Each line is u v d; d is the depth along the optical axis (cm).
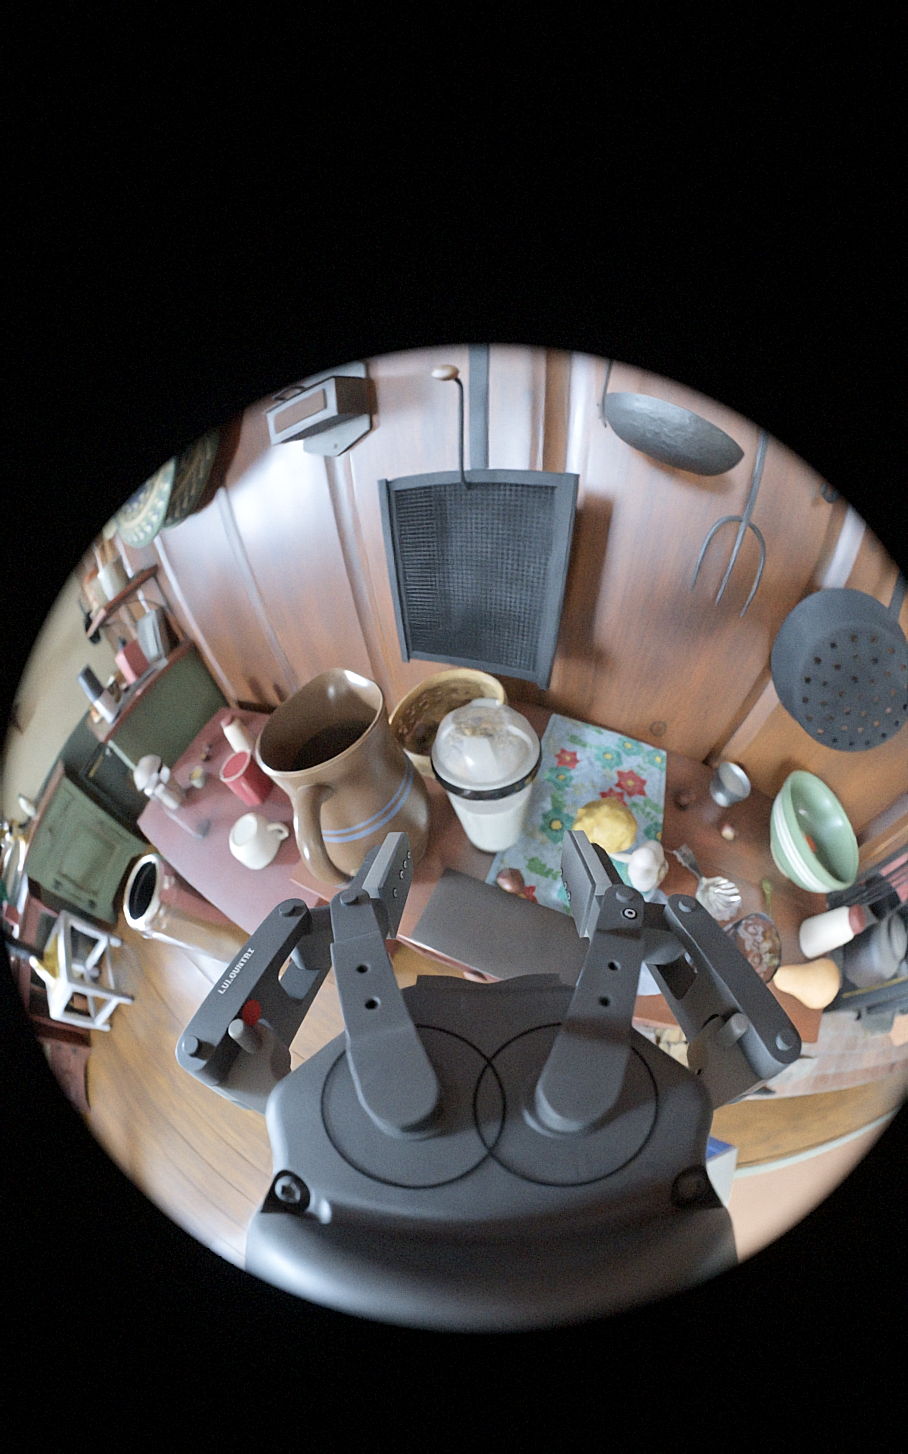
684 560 21.9
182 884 66.5
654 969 8.5
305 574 37.3
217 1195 39.0
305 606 43.8
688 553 20.9
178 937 64.1
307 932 7.9
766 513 11.1
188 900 67.5
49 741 45.2
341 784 20.8
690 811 40.6
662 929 7.9
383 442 16.3
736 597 22.1
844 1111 44.3
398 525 19.8
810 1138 45.6
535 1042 5.1
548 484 13.9
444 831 39.3
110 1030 66.5
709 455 5.9
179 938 64.6
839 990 68.8
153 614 46.7
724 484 11.2
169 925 59.6
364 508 26.0
